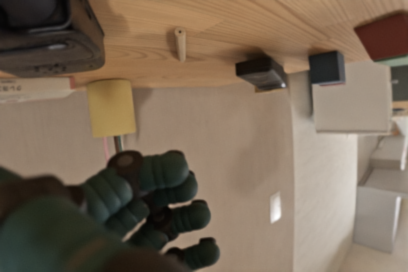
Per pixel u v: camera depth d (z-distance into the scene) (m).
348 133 0.870
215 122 0.613
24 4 0.056
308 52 0.255
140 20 0.127
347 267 1.636
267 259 0.824
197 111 0.570
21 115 0.317
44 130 0.342
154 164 0.077
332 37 0.192
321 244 1.270
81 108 0.384
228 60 0.276
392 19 0.137
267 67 0.229
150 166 0.077
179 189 0.090
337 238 1.529
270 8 0.126
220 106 0.625
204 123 0.586
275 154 0.829
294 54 0.264
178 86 0.511
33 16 0.062
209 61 0.272
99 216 0.065
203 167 0.586
